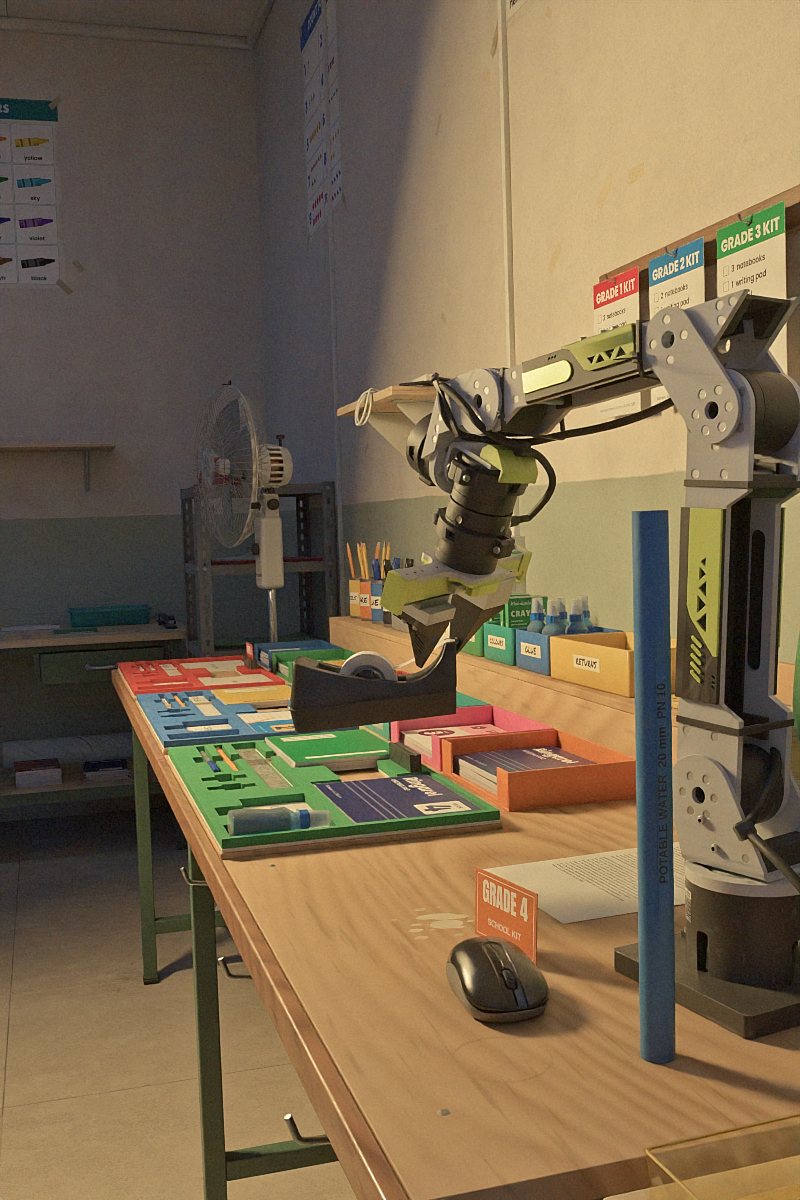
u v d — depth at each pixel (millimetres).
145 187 4557
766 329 809
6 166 4405
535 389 929
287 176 4151
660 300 1668
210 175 4626
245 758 1649
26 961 3037
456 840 1229
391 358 3043
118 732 4635
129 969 2964
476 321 2448
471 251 2456
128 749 4419
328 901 1040
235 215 4663
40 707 4544
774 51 1433
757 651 849
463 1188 583
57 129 4450
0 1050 2510
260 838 1194
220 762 1574
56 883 3714
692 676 820
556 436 1006
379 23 3007
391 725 1787
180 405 4639
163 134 4566
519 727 1734
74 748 4363
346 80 3338
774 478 793
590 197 1925
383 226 3056
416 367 2847
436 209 2654
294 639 3849
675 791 837
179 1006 2724
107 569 4591
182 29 4525
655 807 700
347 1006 811
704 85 1586
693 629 817
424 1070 711
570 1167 599
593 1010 791
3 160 4401
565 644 1661
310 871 1133
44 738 4383
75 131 4471
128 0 4258
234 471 3221
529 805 1348
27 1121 2200
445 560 1046
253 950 929
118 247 4540
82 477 4545
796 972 805
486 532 1027
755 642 850
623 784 1382
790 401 794
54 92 4441
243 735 1780
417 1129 642
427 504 2815
